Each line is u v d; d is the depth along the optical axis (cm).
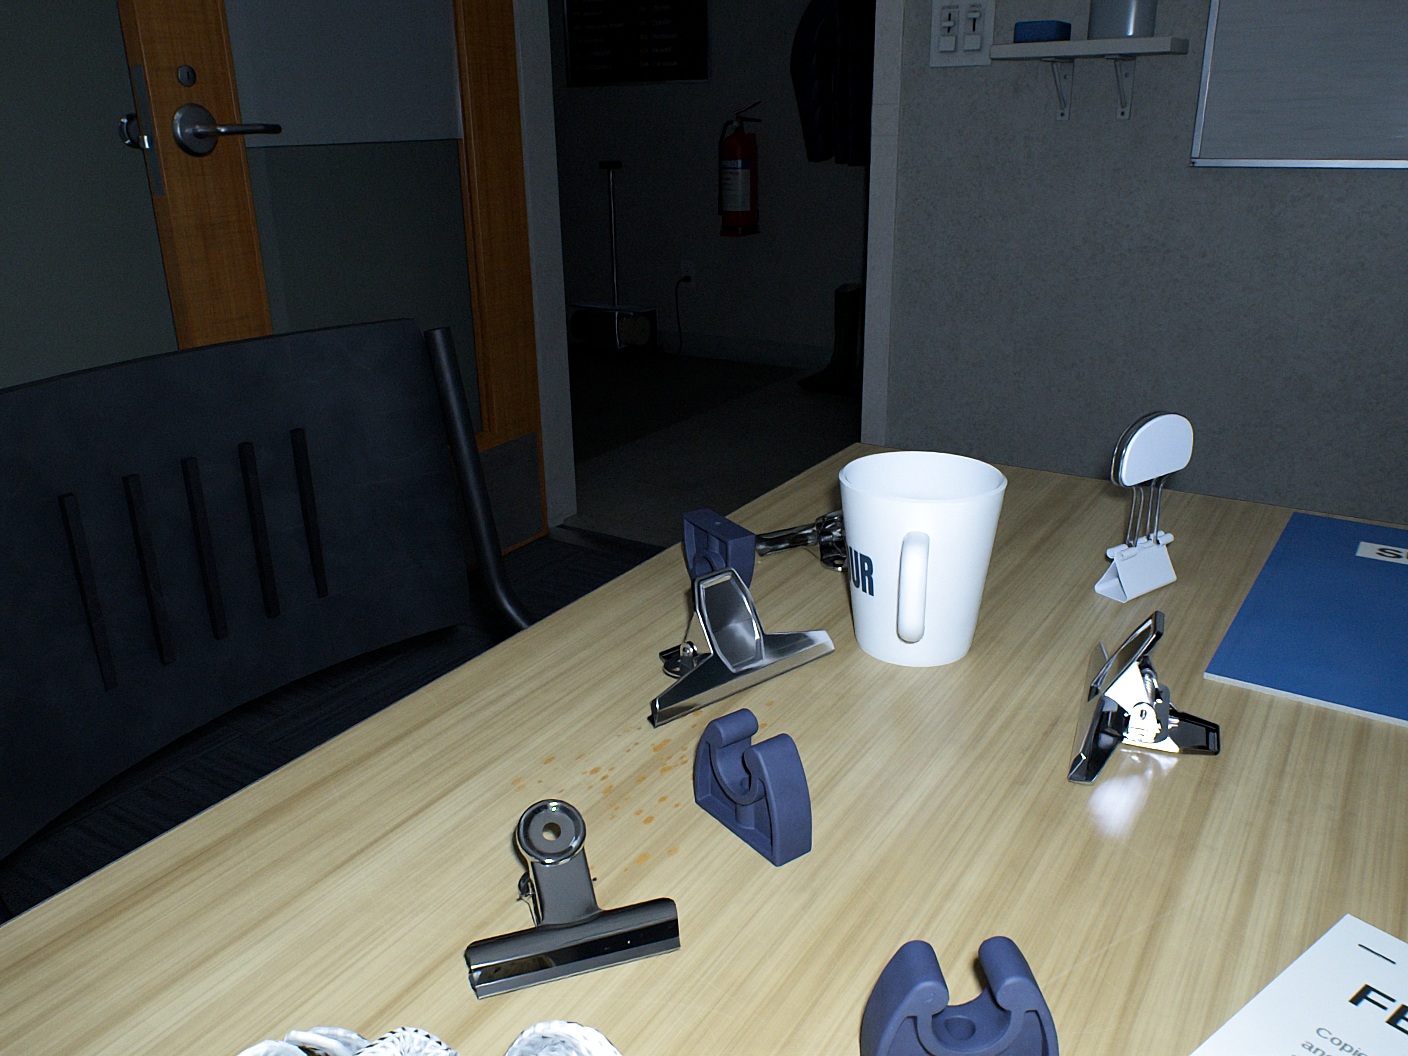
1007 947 33.4
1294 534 76.9
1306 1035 36.0
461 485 95.4
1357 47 165.8
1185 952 39.7
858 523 58.7
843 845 45.8
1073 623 65.1
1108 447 204.7
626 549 277.4
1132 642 53.4
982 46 195.3
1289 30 169.7
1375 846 45.2
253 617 86.1
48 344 191.8
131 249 201.1
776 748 44.2
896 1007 32.5
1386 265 173.1
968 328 212.4
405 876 44.5
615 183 495.0
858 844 45.9
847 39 407.4
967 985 38.4
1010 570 72.7
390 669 220.2
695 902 42.7
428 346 91.9
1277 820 46.9
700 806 48.4
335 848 46.2
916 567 54.5
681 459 350.1
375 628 94.5
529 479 276.3
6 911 63.2
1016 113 196.1
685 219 481.0
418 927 41.6
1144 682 51.1
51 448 71.4
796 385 441.5
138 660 78.3
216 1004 38.2
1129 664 51.1
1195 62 178.9
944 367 217.4
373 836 47.0
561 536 286.8
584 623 66.3
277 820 48.2
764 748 44.1
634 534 288.5
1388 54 164.0
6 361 186.5
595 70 482.5
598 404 418.2
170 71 180.9
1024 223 201.0
